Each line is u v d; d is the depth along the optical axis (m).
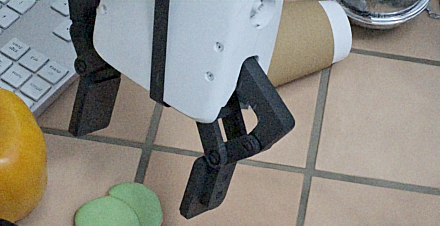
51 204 0.716
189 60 0.584
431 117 0.765
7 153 0.641
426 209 0.719
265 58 0.600
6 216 0.671
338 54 0.763
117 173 0.732
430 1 0.790
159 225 0.704
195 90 0.588
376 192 0.726
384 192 0.726
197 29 0.575
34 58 0.776
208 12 0.569
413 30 0.813
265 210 0.716
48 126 0.755
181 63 0.588
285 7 0.750
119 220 0.699
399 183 0.732
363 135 0.754
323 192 0.726
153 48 0.595
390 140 0.752
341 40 0.757
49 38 0.792
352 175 0.735
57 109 0.763
